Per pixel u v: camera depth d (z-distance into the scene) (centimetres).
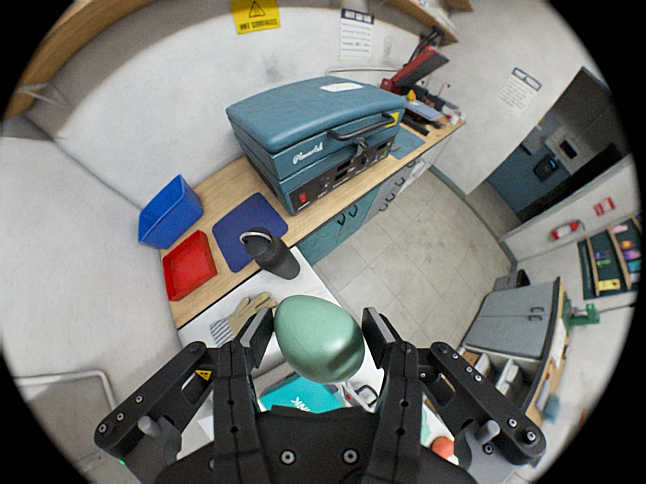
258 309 37.9
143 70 15.1
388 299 117.0
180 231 52.0
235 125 39.6
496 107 53.7
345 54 50.6
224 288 43.9
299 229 50.8
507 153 68.8
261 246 21.1
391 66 67.6
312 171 39.0
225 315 40.2
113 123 18.8
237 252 48.4
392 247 136.1
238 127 37.7
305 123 27.1
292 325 8.1
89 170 19.1
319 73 56.4
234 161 70.7
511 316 51.5
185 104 35.6
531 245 72.6
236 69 36.7
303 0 19.7
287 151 29.3
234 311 40.7
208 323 39.1
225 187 62.8
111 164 26.5
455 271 118.2
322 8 24.6
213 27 18.0
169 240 49.7
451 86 79.0
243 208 56.0
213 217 56.1
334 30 36.3
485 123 74.0
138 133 29.2
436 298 110.9
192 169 58.9
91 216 19.7
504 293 72.8
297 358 7.0
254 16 20.5
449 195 157.5
